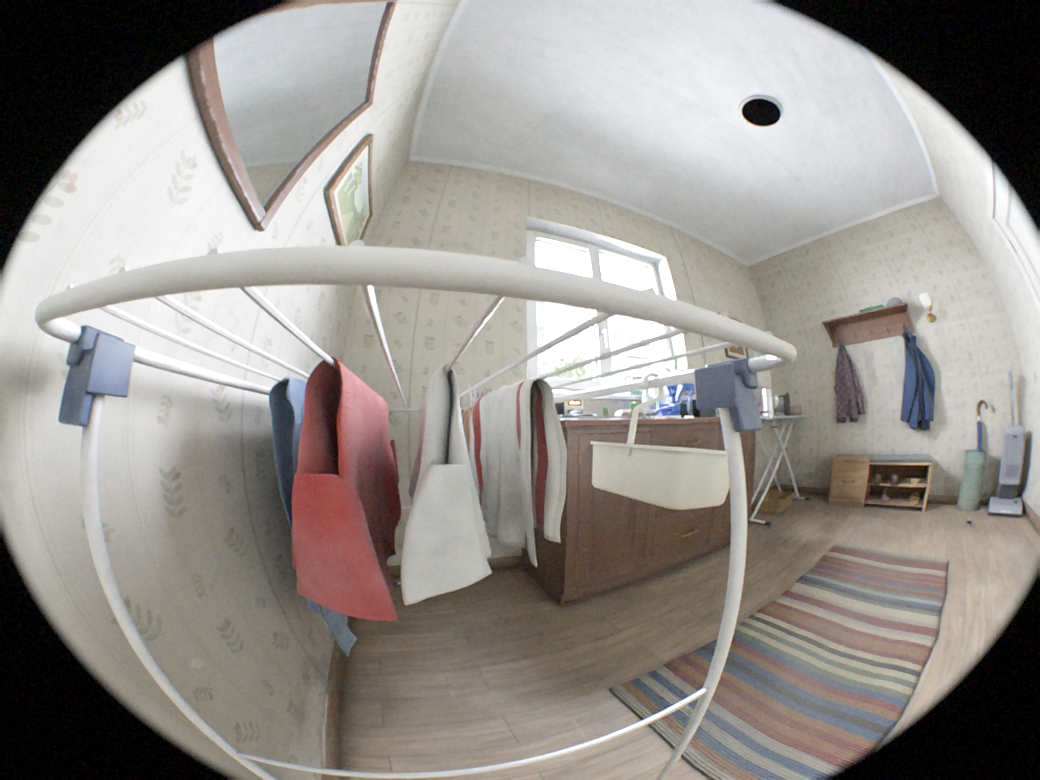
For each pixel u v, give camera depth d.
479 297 1.348
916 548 0.484
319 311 0.720
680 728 0.206
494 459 0.488
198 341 0.234
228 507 0.290
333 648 0.448
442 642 0.634
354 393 0.309
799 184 1.067
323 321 0.774
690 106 0.701
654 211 1.868
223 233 0.209
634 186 1.586
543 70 0.574
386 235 1.199
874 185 0.650
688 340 1.845
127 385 0.086
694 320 0.119
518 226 1.469
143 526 0.111
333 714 0.203
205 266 0.051
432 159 1.289
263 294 0.384
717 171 1.236
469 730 0.258
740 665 0.381
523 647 0.633
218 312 0.265
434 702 0.350
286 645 0.267
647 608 0.815
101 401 0.063
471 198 1.382
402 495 1.142
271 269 0.062
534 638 0.683
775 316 2.275
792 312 2.090
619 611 0.820
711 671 0.155
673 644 0.571
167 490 0.167
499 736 0.244
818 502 1.602
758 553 1.086
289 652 0.260
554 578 0.955
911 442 1.060
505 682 0.460
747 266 2.460
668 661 0.491
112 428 0.097
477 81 0.645
